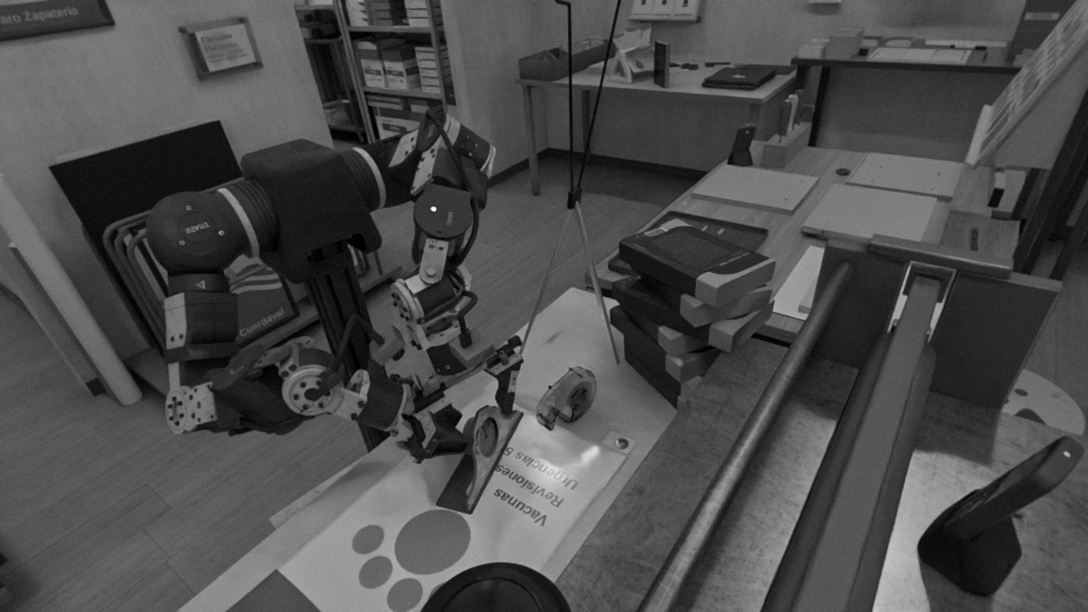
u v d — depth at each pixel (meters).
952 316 0.568
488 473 0.719
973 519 0.416
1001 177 1.484
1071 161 2.271
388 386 0.638
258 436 2.110
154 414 2.258
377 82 4.611
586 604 0.449
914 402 0.509
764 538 0.485
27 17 1.907
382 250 3.333
